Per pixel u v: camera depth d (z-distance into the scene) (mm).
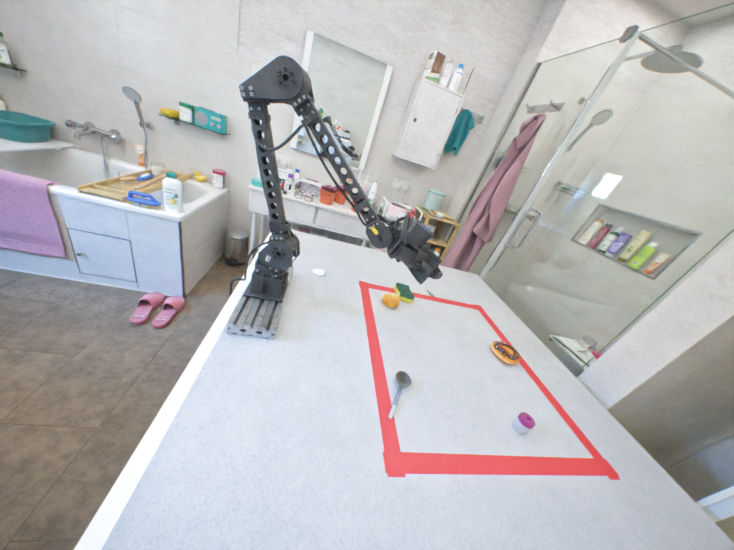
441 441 555
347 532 383
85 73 1549
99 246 1381
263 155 569
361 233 1844
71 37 1462
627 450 697
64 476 807
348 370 644
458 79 1664
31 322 1188
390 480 460
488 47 1687
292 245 681
